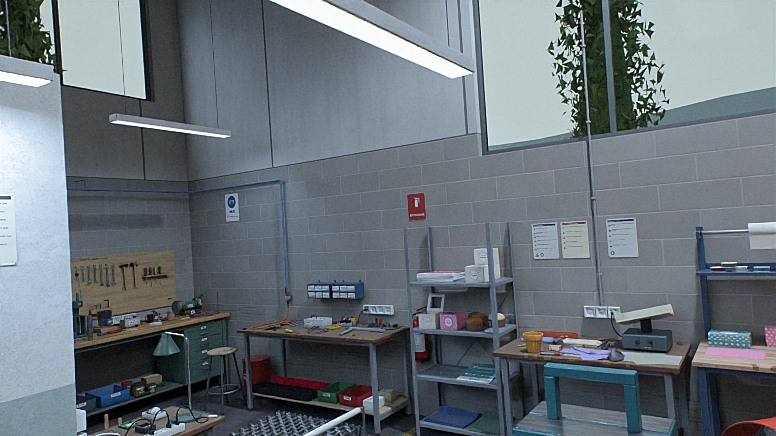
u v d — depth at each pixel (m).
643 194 4.038
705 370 3.224
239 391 6.382
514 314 4.596
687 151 3.875
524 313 4.569
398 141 5.258
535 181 4.495
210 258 6.910
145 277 6.554
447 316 4.523
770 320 3.628
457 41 4.881
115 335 5.538
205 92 6.905
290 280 6.117
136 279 6.428
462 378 4.451
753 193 3.666
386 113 5.333
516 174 4.587
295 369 6.095
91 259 6.049
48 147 2.417
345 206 5.647
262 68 6.311
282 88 6.135
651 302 4.021
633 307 4.091
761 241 3.450
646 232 4.031
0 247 2.240
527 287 4.550
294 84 6.028
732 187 3.730
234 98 6.597
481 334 4.289
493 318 4.225
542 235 4.466
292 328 5.502
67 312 2.435
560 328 4.401
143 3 6.894
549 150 4.426
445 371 4.720
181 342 6.223
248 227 6.498
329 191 5.768
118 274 6.286
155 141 6.804
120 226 6.361
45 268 2.374
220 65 6.731
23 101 2.350
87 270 6.006
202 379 6.365
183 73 7.151
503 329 4.396
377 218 5.417
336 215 5.719
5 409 2.225
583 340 4.048
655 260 4.001
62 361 2.407
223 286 6.776
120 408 6.066
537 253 4.492
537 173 4.485
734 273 3.487
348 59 5.590
